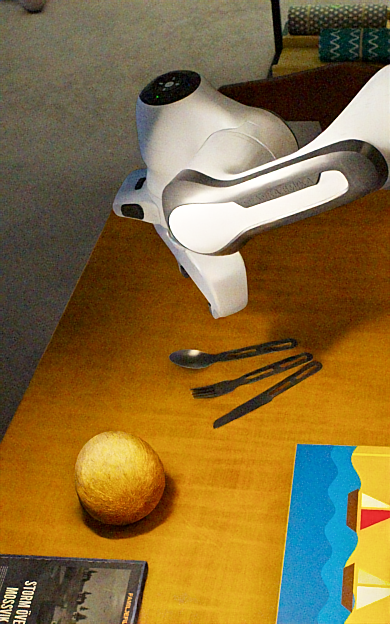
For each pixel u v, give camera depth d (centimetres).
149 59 380.0
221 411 139.8
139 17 407.4
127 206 121.3
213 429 137.5
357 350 145.1
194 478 131.7
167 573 121.5
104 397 144.7
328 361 144.3
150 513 128.5
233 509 127.3
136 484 121.3
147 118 109.8
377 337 146.6
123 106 356.7
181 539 124.9
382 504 119.6
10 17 423.0
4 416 251.7
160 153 112.0
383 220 166.5
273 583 118.6
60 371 149.8
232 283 120.2
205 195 102.1
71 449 138.2
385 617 108.7
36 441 140.1
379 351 144.4
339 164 93.7
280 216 100.1
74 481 133.9
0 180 331.6
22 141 348.0
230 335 150.9
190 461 133.9
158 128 109.8
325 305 153.1
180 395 143.1
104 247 170.8
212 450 134.8
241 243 104.9
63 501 131.7
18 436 141.2
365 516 118.6
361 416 135.9
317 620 109.5
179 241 107.4
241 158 105.6
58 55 392.0
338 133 94.2
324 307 152.8
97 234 302.8
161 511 128.5
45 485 134.1
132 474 121.2
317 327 149.7
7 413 252.3
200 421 138.9
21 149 344.2
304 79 168.8
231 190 100.5
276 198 98.7
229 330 151.7
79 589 119.8
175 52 381.5
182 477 132.1
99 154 335.5
